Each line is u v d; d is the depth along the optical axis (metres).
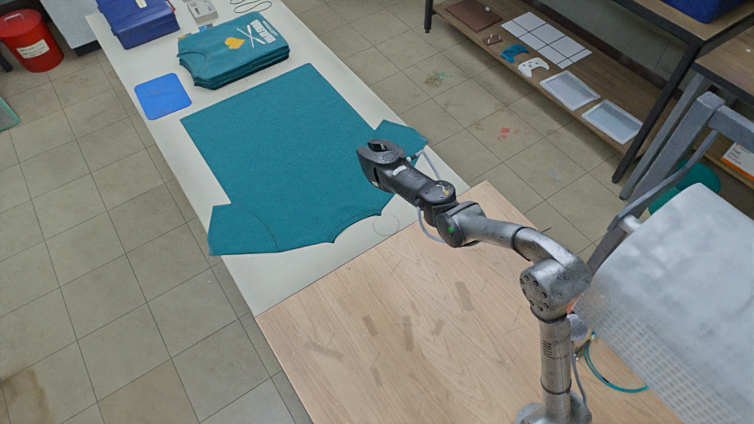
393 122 1.540
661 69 2.495
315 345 1.056
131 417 1.823
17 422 1.825
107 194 2.440
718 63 1.665
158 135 1.548
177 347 1.974
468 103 2.738
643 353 0.662
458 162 2.491
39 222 2.353
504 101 2.738
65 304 2.099
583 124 2.618
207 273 2.165
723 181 2.371
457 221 0.814
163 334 2.007
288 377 1.018
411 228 1.222
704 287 0.562
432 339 1.056
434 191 0.871
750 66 1.651
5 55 3.120
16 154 2.617
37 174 2.531
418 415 0.968
